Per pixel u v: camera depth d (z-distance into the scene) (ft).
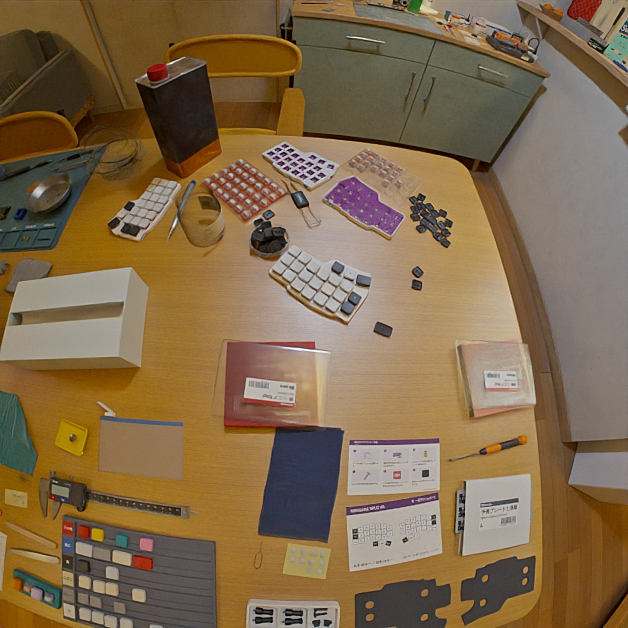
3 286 1.260
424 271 1.514
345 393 1.237
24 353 0.954
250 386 1.139
